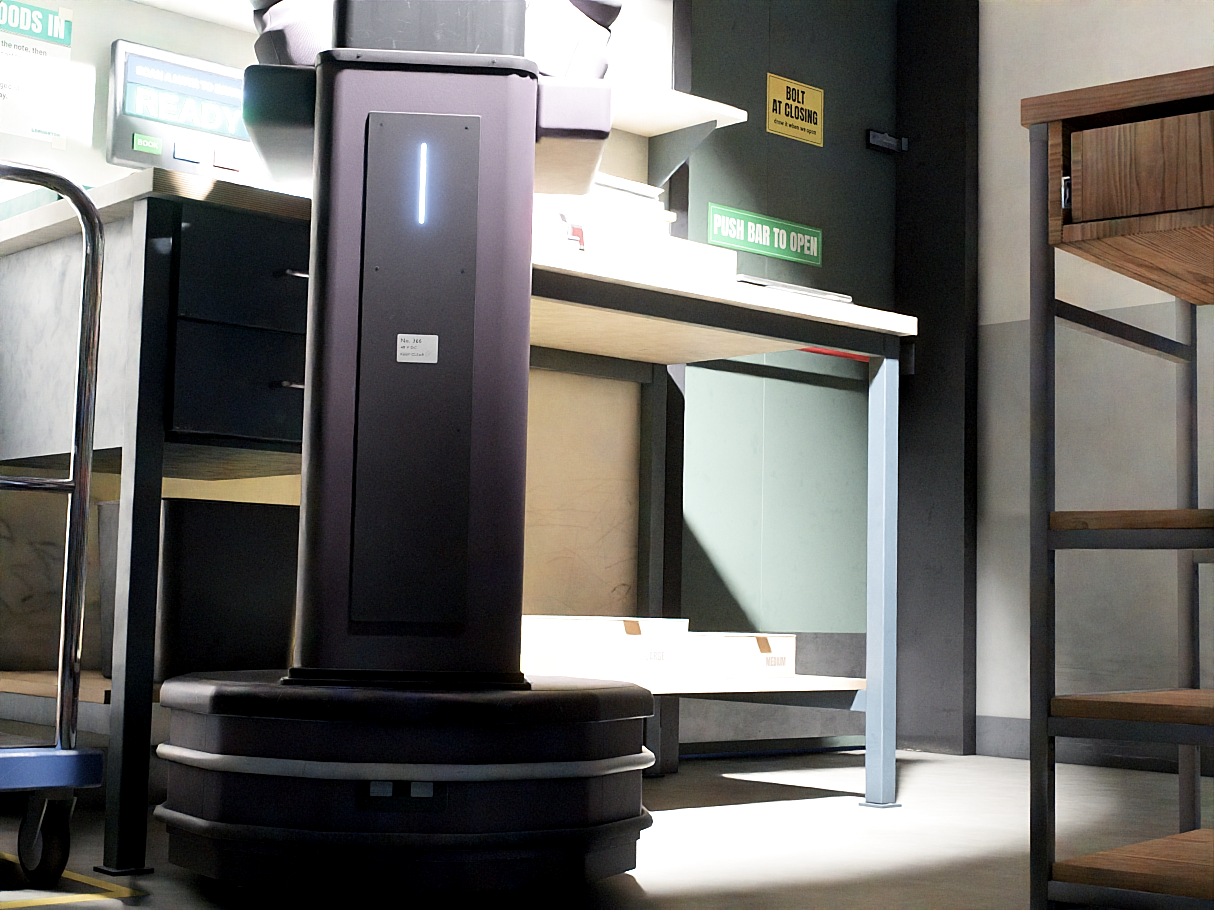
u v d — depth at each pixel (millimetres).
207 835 1979
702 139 3682
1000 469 4497
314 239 2056
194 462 2634
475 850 1928
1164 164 2048
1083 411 4328
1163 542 2014
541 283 2739
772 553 4356
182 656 2476
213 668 2507
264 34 2298
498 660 2014
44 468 2832
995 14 4619
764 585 4331
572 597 3628
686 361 3714
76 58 2946
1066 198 2121
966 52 4602
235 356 2355
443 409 2031
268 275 2395
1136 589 4182
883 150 4694
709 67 4299
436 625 2011
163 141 2968
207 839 2007
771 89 4442
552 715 1988
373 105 2059
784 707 4354
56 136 2914
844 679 3254
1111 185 2086
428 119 2060
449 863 1935
